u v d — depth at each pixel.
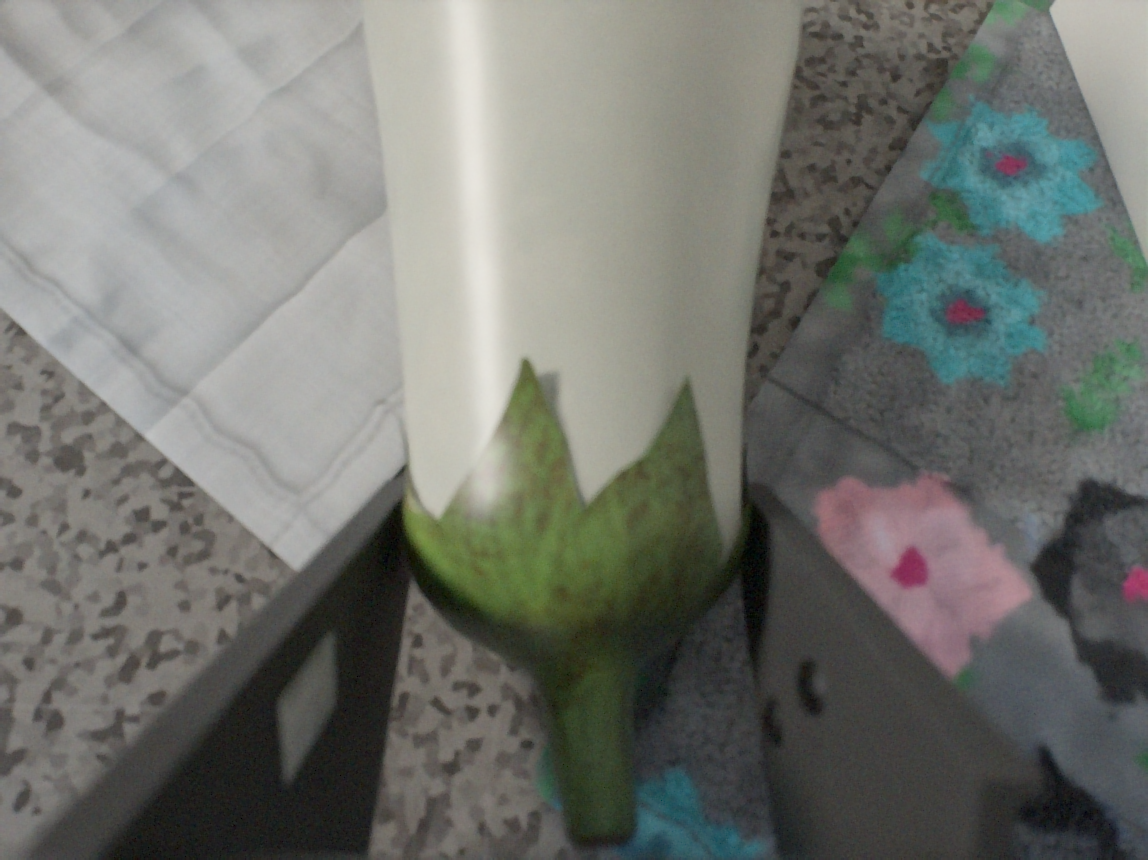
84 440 0.138
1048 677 0.126
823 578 0.078
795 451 0.138
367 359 0.145
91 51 0.170
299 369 0.144
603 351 0.090
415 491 0.100
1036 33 0.180
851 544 0.132
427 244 0.099
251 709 0.058
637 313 0.092
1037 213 0.160
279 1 0.178
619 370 0.090
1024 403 0.144
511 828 0.118
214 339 0.146
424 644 0.127
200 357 0.144
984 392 0.144
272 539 0.132
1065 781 0.120
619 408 0.090
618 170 0.092
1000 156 0.166
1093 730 0.123
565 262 0.091
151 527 0.133
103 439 0.138
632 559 0.086
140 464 0.137
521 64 0.092
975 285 0.153
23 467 0.136
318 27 0.176
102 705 0.122
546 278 0.091
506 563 0.087
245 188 0.158
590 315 0.091
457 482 0.092
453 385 0.095
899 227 0.157
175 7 0.176
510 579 0.087
